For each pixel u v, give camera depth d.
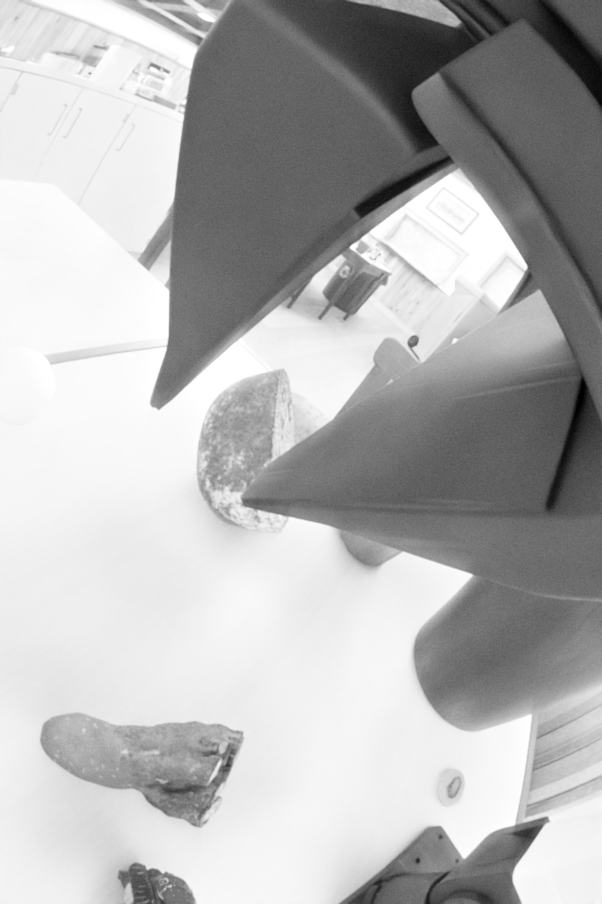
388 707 0.374
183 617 0.326
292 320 3.614
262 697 0.312
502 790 0.350
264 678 0.327
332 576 0.471
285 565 0.441
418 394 0.080
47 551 0.287
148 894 0.114
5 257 0.515
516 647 0.345
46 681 0.218
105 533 0.335
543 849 0.131
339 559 0.500
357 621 0.442
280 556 0.446
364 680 0.385
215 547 0.402
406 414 0.077
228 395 0.420
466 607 0.410
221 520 0.432
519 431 0.052
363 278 4.756
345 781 0.285
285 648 0.363
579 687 0.317
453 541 0.055
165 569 0.349
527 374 0.061
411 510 0.057
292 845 0.216
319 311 4.367
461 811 0.305
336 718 0.334
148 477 0.410
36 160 1.389
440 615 0.451
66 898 0.106
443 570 0.625
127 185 1.990
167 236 1.079
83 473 0.361
